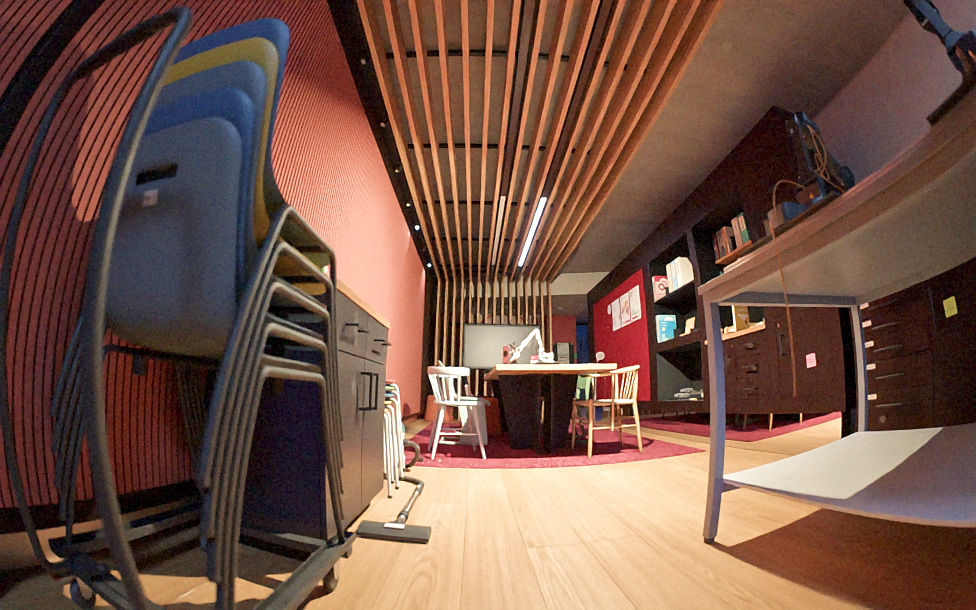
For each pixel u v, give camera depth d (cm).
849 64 149.4
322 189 187.1
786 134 164.7
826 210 54.4
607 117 288.9
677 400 330.6
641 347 414.3
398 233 395.5
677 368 370.0
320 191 185.2
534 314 716.9
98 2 29.4
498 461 260.0
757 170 202.6
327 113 180.8
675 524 109.2
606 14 174.4
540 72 258.7
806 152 72.6
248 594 56.5
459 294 787.3
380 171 306.2
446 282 733.5
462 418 350.8
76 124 38.6
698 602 55.0
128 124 23.2
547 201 422.5
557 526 124.8
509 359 268.9
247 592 57.2
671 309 387.1
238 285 49.8
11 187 24.7
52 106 25.8
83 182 45.0
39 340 35.1
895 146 134.4
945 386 54.4
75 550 26.5
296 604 44.3
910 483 31.4
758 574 57.2
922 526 27.7
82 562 25.7
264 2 96.8
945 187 25.0
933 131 19.7
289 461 88.9
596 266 708.5
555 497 166.1
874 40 109.3
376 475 140.4
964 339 45.6
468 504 157.1
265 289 51.7
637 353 425.0
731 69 214.2
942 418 52.5
